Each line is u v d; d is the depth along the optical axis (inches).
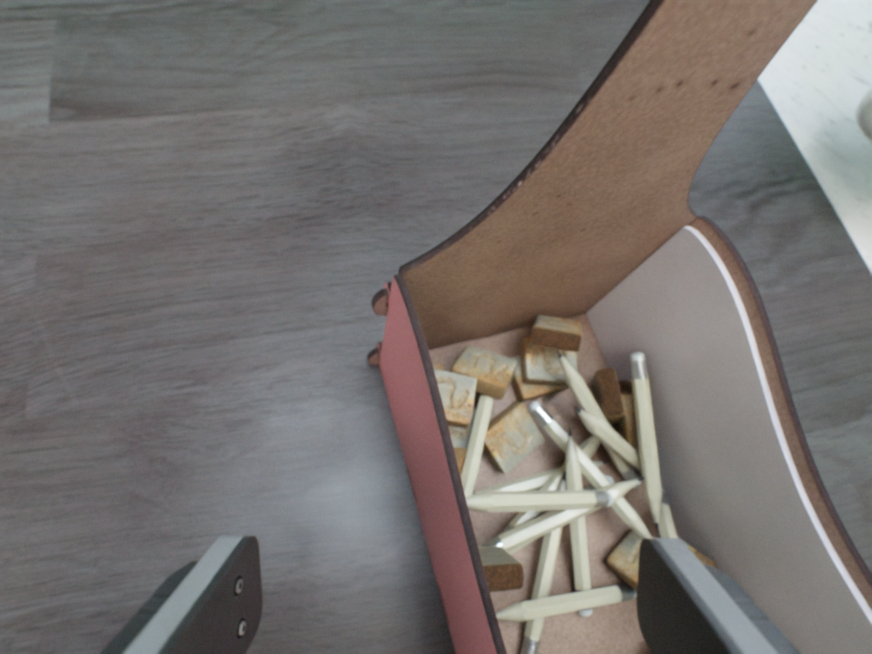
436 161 12.80
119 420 9.32
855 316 13.01
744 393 7.55
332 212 11.75
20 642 7.83
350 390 10.22
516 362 10.08
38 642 7.86
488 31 15.00
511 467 9.52
